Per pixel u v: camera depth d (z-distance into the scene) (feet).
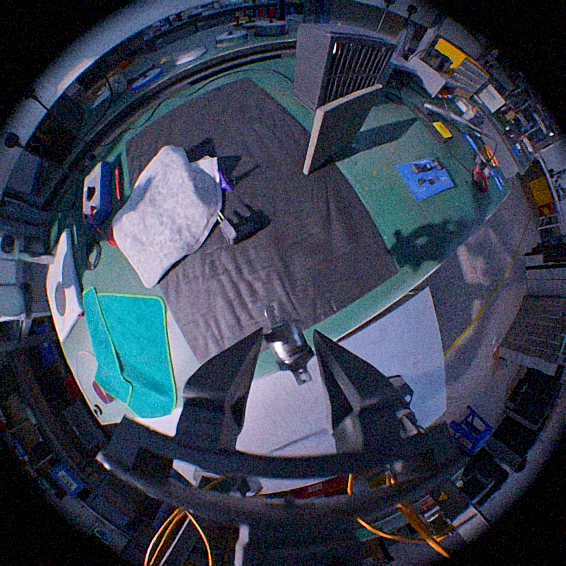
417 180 0.611
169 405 0.850
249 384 0.321
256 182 0.856
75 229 0.853
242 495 0.950
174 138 0.853
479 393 3.355
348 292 0.858
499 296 3.347
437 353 1.110
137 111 0.950
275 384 1.106
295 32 0.756
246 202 0.855
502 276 3.344
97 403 0.856
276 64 0.856
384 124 0.860
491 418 3.372
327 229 0.856
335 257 0.858
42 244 0.891
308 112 0.858
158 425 1.104
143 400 0.850
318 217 0.856
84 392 0.853
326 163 0.855
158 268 0.784
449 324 3.337
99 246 0.834
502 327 3.352
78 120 0.672
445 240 0.863
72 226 0.853
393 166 0.861
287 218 0.857
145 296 0.850
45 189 0.749
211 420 0.175
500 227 3.344
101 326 0.842
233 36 0.645
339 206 0.856
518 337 2.672
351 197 0.856
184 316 0.855
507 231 3.347
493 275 3.344
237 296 0.857
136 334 0.850
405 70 0.605
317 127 0.504
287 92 0.857
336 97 0.700
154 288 0.858
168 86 0.894
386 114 0.860
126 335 0.850
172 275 0.854
